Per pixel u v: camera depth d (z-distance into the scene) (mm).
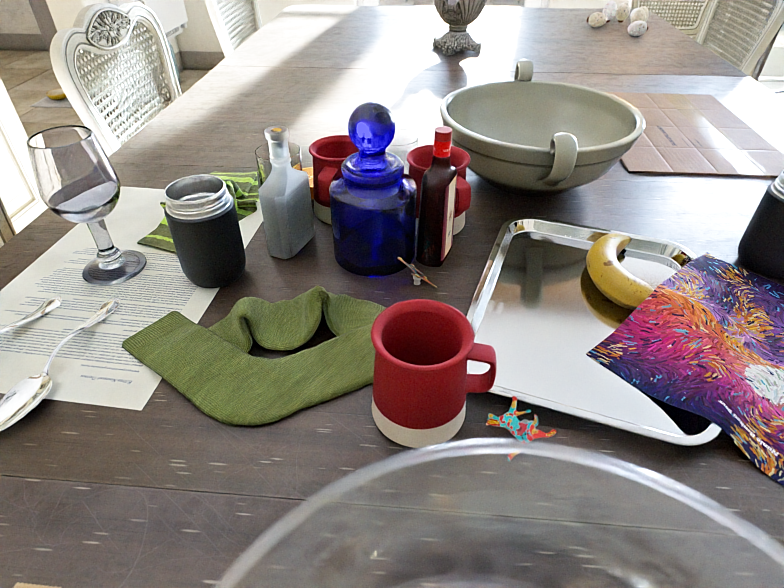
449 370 413
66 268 681
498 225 759
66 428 484
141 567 386
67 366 545
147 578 380
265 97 1203
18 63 4110
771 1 1501
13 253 710
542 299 625
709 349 534
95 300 629
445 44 1474
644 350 556
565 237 731
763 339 570
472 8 1398
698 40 1835
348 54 1485
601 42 1574
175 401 508
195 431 480
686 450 462
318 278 662
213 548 396
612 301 622
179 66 3900
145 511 420
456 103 874
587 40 1594
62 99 3422
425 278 639
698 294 601
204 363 525
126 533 406
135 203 816
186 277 664
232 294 637
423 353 502
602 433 476
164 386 523
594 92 876
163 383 526
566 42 1577
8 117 1766
